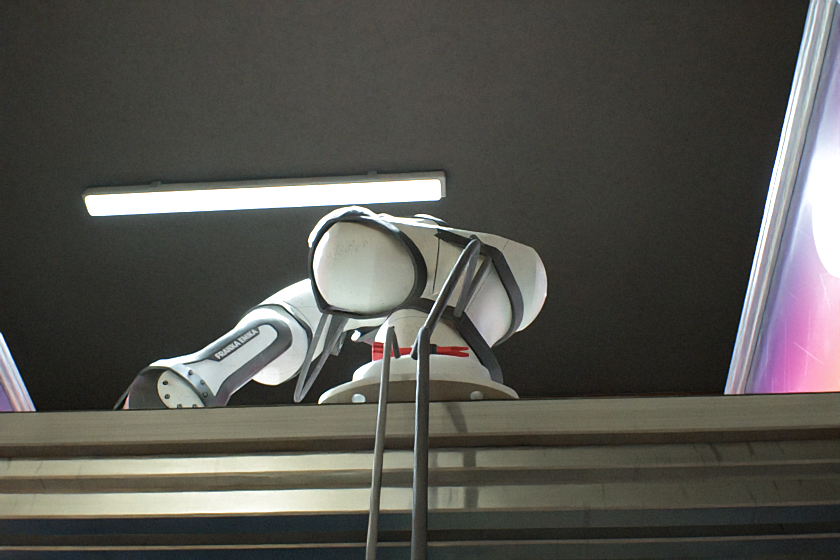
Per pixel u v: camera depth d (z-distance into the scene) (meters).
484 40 2.517
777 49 2.513
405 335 0.736
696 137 2.692
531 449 0.504
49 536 0.508
